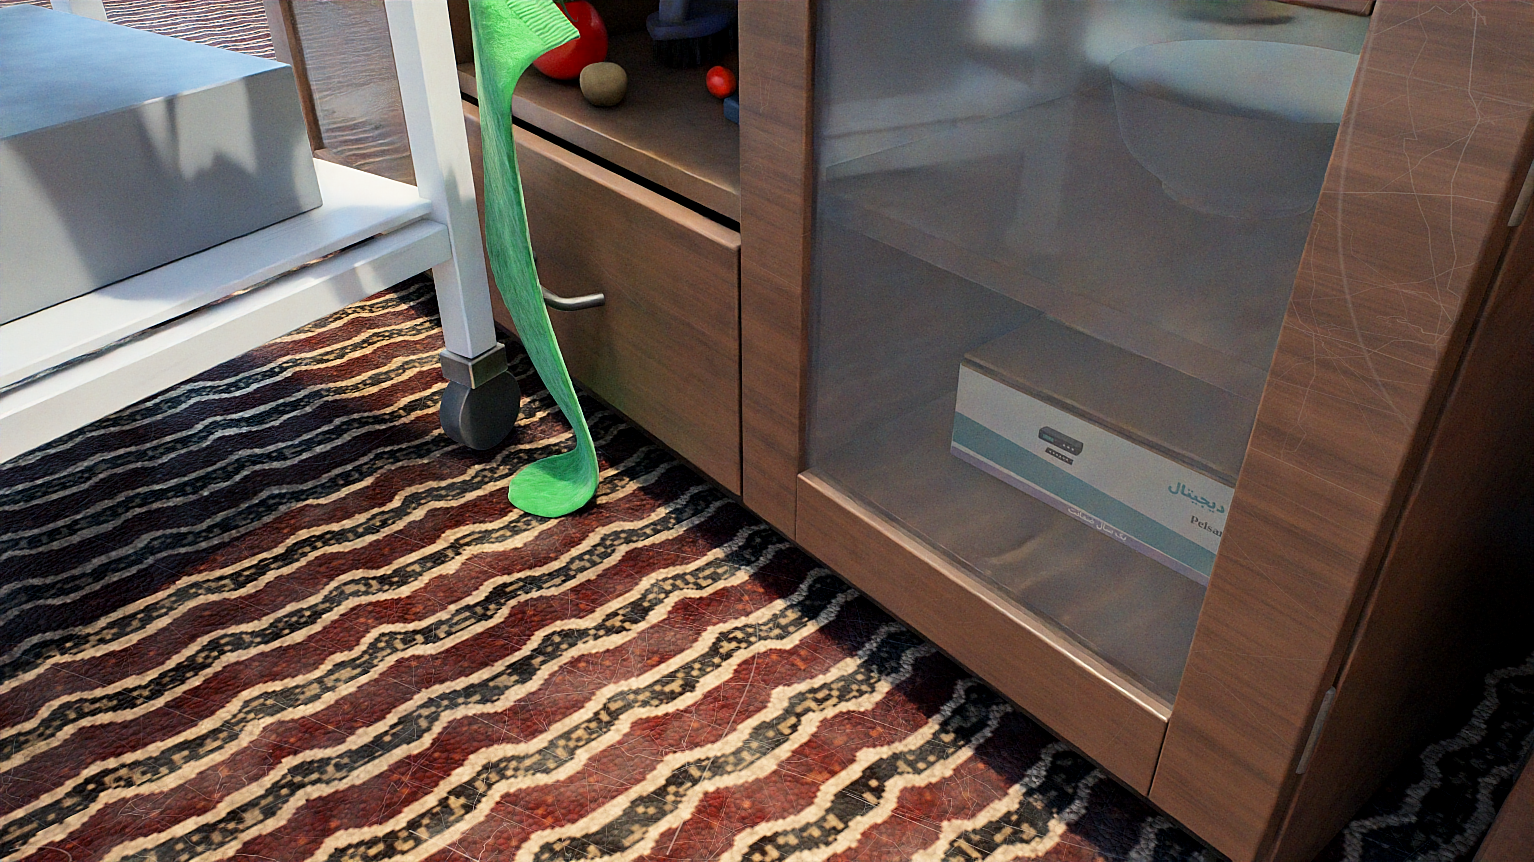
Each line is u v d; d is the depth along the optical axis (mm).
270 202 772
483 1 666
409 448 941
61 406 624
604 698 702
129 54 775
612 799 637
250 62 758
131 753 666
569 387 818
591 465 848
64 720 689
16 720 689
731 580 797
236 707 697
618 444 946
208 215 737
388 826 622
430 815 628
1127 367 727
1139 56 651
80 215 669
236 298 719
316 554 823
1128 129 603
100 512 867
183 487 894
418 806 633
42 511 868
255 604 777
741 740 673
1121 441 676
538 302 790
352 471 913
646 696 703
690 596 782
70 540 838
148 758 663
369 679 716
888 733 677
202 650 739
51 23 850
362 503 876
